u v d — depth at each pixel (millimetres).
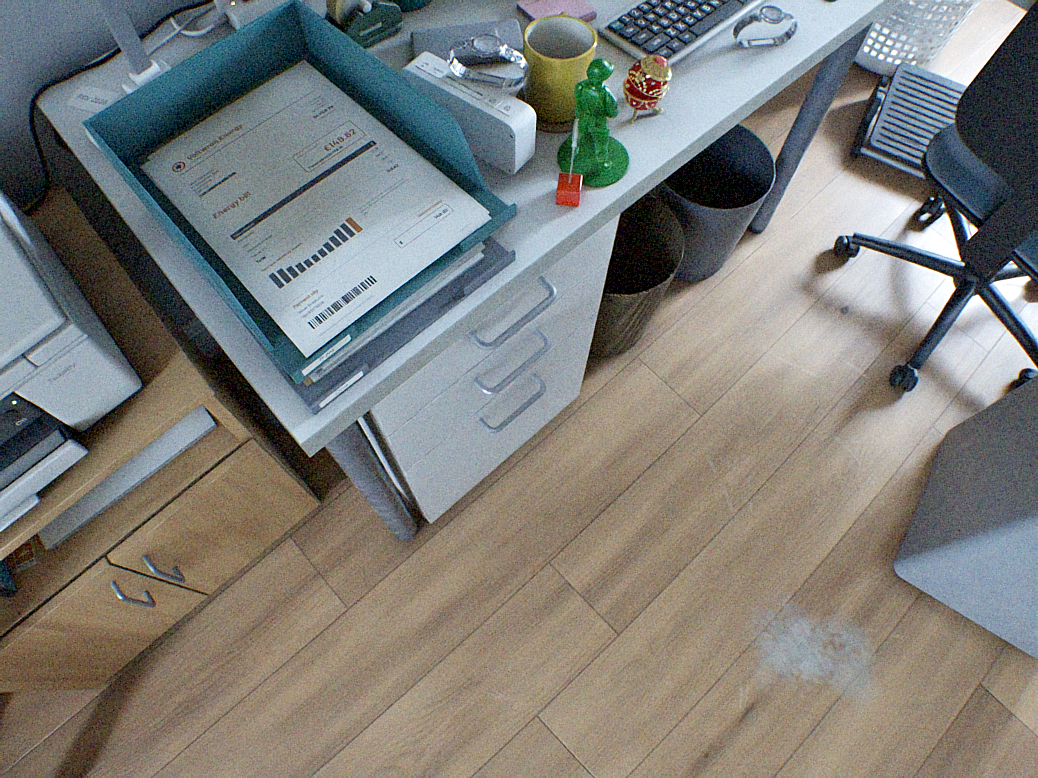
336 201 636
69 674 1022
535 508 1339
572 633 1241
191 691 1184
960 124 1013
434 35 826
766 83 820
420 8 872
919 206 1667
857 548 1305
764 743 1158
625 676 1208
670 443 1397
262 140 670
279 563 1287
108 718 1159
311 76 709
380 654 1221
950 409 1431
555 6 861
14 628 859
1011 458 1057
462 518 1330
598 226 753
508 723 1174
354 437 789
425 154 666
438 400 880
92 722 1156
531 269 708
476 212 631
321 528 1317
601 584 1278
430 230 622
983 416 1251
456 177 654
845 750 1150
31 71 815
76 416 719
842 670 1209
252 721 1166
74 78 824
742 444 1396
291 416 629
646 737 1164
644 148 769
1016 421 1109
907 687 1194
